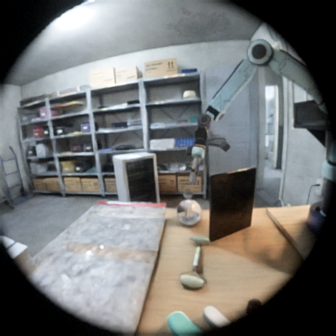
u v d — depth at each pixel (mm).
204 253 360
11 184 2950
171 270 321
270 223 437
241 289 254
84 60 2629
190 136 2730
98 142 2886
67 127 2809
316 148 1166
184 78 2374
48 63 2459
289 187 1616
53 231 1863
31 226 1969
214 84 2362
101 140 3045
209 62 2413
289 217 422
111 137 2994
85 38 1958
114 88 2599
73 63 2669
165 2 1428
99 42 2126
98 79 2404
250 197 412
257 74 2258
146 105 2552
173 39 2252
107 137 3009
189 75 2243
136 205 599
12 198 2944
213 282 280
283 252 319
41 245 1582
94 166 3199
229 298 240
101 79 2397
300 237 330
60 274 301
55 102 2993
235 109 2394
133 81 2299
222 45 2314
